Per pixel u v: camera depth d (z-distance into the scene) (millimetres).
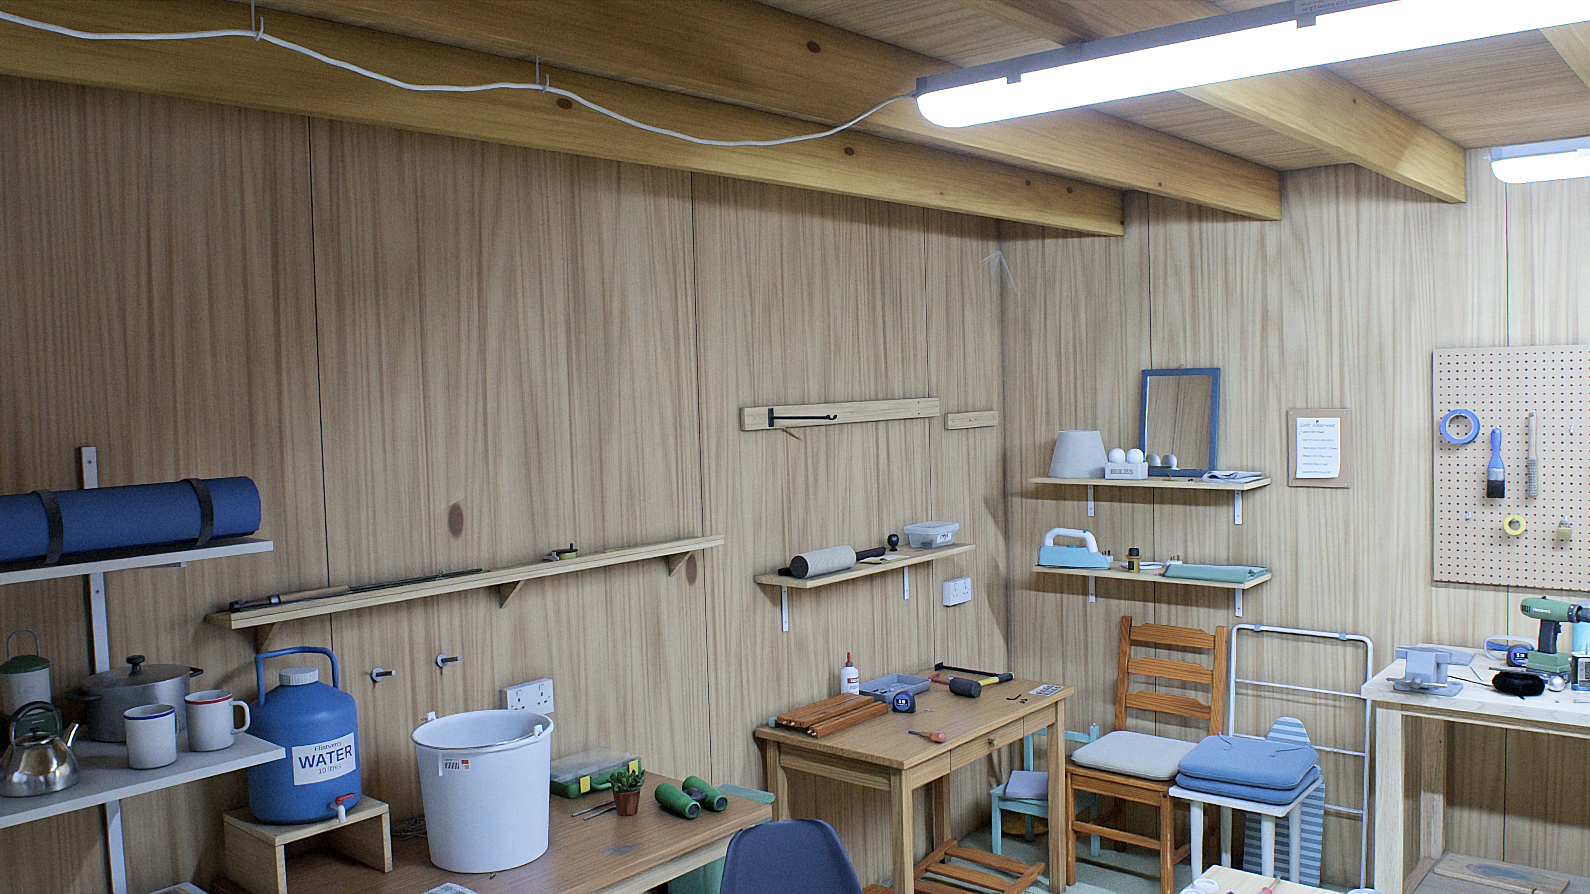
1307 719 4302
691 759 3696
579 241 3355
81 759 2144
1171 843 4096
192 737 2181
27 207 2310
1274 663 4370
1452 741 3990
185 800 2549
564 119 2617
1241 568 4233
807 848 2854
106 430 2428
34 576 1883
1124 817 4648
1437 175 3580
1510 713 3271
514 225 3190
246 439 2651
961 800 4836
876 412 4351
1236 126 3438
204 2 2027
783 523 4009
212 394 2593
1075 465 4592
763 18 2204
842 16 2296
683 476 3663
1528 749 3840
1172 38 1788
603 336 3423
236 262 2629
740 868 2792
